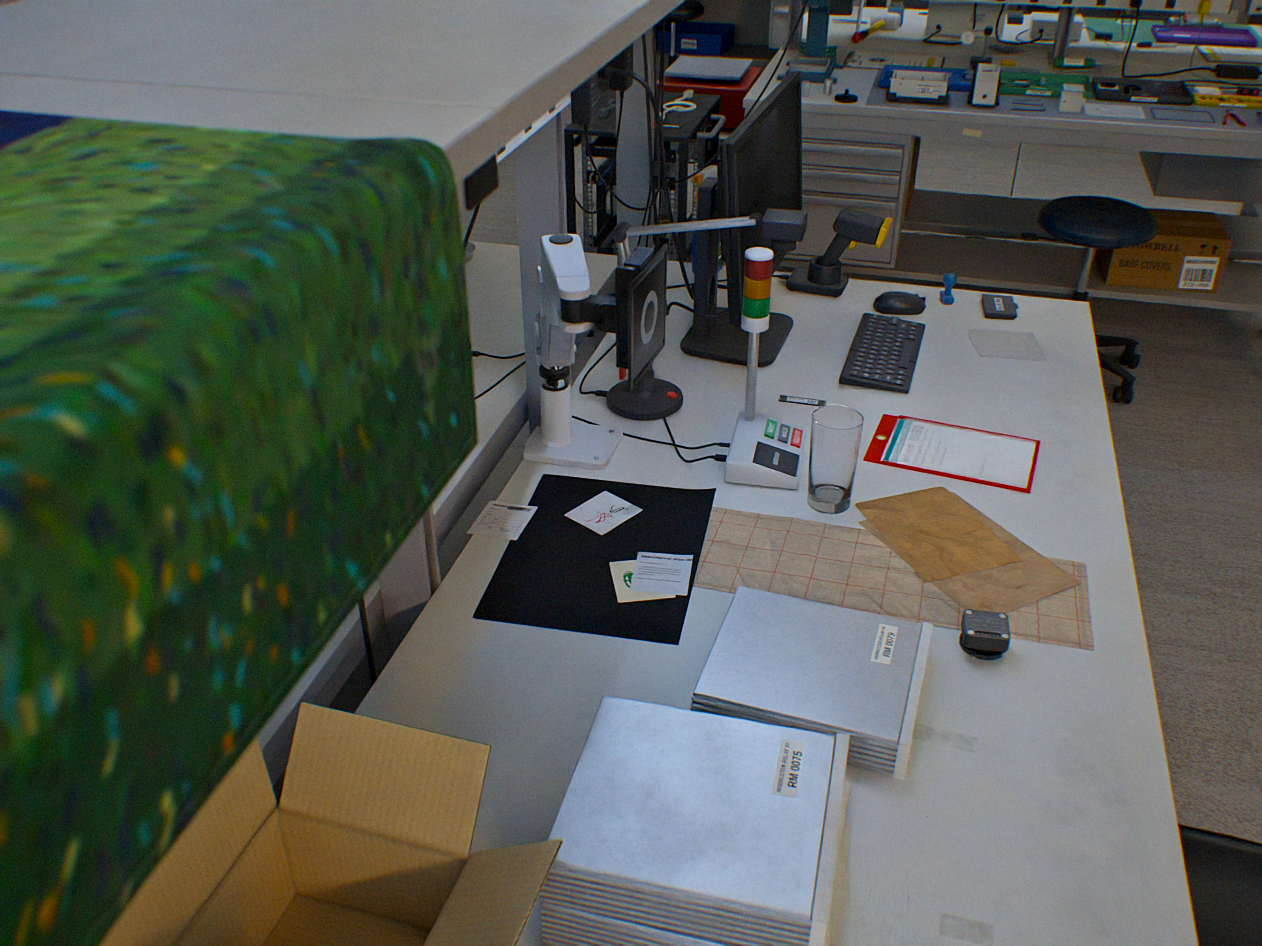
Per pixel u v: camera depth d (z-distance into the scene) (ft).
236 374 1.051
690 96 12.928
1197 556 9.694
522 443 11.309
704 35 21.336
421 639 4.701
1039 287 12.267
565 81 1.888
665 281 3.981
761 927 3.044
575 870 3.128
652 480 5.720
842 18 14.300
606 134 11.827
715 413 6.296
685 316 7.377
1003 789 4.013
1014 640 4.685
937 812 3.927
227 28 2.088
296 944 3.483
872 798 3.981
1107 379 12.421
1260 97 10.813
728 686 4.213
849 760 4.100
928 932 3.529
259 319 1.081
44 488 0.835
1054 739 4.215
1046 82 11.455
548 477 5.740
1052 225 11.371
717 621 4.792
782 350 6.955
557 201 5.887
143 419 0.933
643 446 6.000
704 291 6.868
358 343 1.270
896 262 12.791
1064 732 4.245
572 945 3.275
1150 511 10.268
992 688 4.445
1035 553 5.178
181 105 1.633
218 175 1.353
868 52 12.613
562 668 4.550
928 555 5.162
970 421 6.213
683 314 7.403
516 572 5.078
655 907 3.121
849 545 5.242
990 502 5.544
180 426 0.978
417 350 1.425
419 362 1.436
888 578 5.031
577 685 4.467
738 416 6.008
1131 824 3.881
